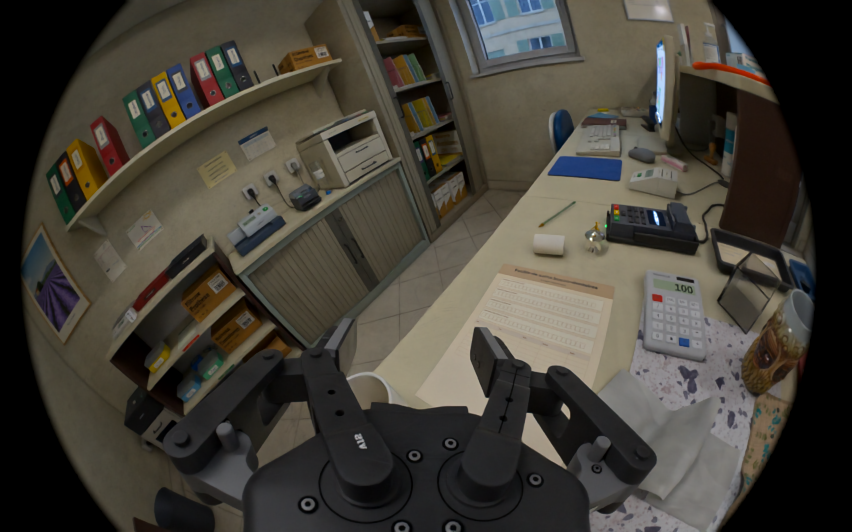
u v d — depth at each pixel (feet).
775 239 0.568
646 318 0.856
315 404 0.193
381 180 5.046
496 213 6.685
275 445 3.354
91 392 1.904
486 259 1.634
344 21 3.300
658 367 0.715
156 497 1.665
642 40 2.443
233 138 3.759
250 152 4.083
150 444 2.662
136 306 2.424
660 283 0.919
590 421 0.199
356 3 3.252
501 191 7.630
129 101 1.598
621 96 3.655
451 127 7.198
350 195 4.539
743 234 0.822
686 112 1.745
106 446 1.491
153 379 2.496
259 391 0.225
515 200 6.910
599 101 4.093
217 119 3.280
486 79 5.512
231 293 3.643
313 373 0.260
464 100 6.256
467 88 6.038
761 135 0.401
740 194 0.737
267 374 0.243
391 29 5.273
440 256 6.000
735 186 0.749
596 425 0.190
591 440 0.190
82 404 1.460
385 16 4.923
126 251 2.685
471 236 6.222
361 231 4.938
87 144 1.390
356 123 4.219
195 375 3.383
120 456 1.686
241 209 4.273
